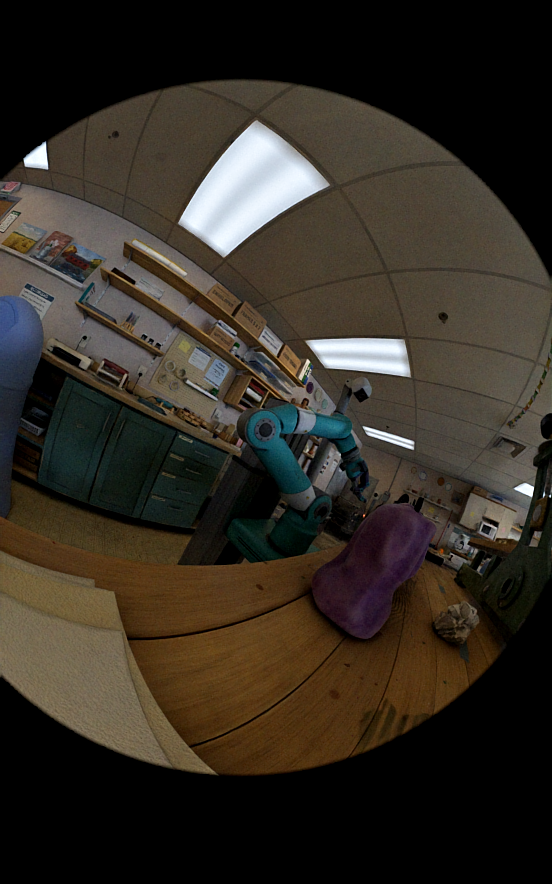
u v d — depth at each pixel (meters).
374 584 0.095
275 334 2.276
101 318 1.112
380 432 3.240
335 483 4.214
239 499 0.586
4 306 0.257
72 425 0.872
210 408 2.048
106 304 1.235
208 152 0.325
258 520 0.658
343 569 0.124
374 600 0.089
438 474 2.833
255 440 0.414
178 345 1.698
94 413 0.940
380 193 0.292
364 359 1.750
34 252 0.545
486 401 0.799
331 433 0.494
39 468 0.769
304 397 2.848
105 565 0.075
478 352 0.611
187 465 1.355
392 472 3.775
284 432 0.446
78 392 0.852
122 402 1.035
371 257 0.720
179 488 1.360
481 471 1.505
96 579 0.062
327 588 0.116
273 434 0.421
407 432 2.500
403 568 0.089
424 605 0.117
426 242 0.373
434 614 0.089
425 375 1.283
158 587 0.083
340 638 0.076
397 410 2.173
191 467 1.376
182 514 1.424
